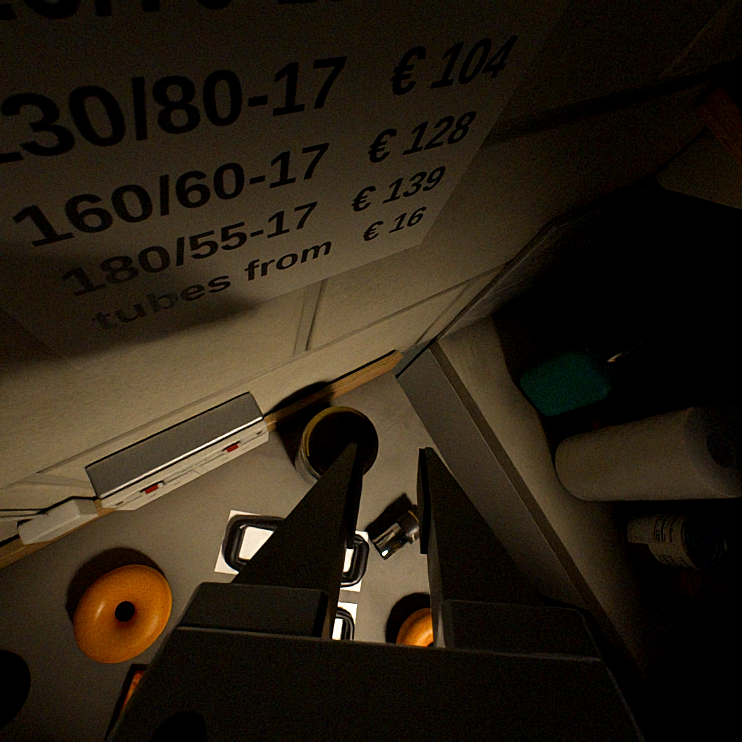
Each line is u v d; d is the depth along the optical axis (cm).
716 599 167.1
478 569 8.9
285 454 56.3
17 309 13.8
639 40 19.7
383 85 13.4
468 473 79.0
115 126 10.1
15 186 10.1
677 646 156.4
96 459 33.7
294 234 18.5
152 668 5.5
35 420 22.2
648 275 86.7
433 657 5.7
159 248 14.7
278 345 31.9
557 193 34.2
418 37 12.4
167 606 44.9
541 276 63.6
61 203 11.2
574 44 17.3
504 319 73.3
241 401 38.1
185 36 9.1
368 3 10.6
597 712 5.1
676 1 18.4
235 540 50.2
